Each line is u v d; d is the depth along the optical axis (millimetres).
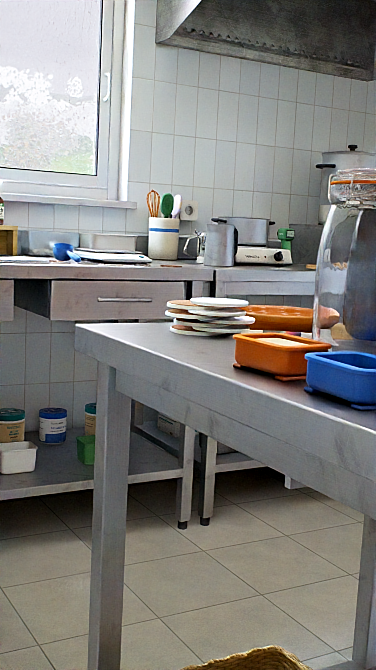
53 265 2285
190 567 2389
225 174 3309
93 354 1086
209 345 1001
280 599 2210
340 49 3457
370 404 673
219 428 878
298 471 753
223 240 2688
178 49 3119
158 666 1842
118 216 3097
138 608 2116
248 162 3356
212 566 2404
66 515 2760
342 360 752
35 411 3045
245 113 3313
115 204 3040
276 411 710
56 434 2831
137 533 2631
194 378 840
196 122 3206
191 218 3216
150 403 1029
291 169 3471
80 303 2355
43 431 2832
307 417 671
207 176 3268
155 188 3158
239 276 2607
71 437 2958
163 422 3102
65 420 2857
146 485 3123
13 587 2200
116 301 2366
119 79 3105
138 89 3060
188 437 2636
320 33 3392
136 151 3094
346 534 2718
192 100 3182
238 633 2012
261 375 810
